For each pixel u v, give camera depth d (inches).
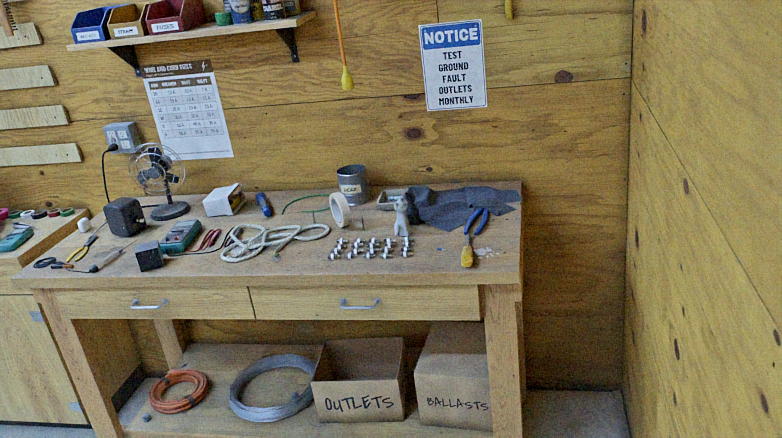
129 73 90.29
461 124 83.97
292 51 83.42
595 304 91.60
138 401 110.09
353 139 87.93
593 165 82.86
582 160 82.86
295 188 93.08
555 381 98.72
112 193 99.92
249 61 85.98
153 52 88.17
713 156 42.41
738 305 38.06
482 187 82.35
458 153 85.80
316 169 91.06
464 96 82.23
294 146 90.17
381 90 84.10
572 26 76.06
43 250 92.71
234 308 74.85
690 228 49.52
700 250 46.66
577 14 75.38
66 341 84.24
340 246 73.24
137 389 113.20
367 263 69.69
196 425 90.78
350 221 77.80
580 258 88.94
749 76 34.77
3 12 86.68
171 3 83.96
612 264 88.37
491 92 81.37
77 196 101.52
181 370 100.78
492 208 76.93
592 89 78.74
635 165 76.24
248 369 98.49
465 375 79.73
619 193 83.79
